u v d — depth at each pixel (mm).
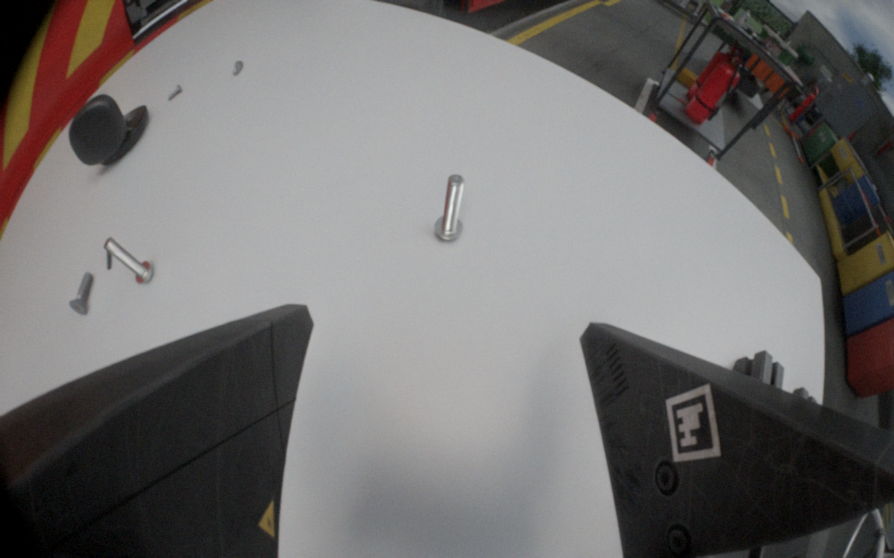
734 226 264
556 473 151
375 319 160
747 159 2091
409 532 125
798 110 3171
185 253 142
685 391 59
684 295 213
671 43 2865
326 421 136
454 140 216
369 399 145
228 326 54
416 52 254
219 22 240
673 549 50
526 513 141
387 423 143
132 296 120
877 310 1375
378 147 200
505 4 3221
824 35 2714
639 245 219
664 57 2512
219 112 184
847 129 2371
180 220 147
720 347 205
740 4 3475
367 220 179
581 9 2543
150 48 201
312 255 163
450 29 285
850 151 1991
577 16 2399
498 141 225
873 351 1309
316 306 154
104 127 98
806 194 2357
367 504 126
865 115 1996
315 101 206
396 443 141
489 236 193
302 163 183
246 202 164
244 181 168
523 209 206
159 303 126
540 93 263
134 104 163
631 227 224
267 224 163
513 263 190
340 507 122
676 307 207
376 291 165
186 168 160
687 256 228
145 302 123
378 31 261
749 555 115
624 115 283
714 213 261
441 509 133
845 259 1890
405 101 223
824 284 1823
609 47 2207
